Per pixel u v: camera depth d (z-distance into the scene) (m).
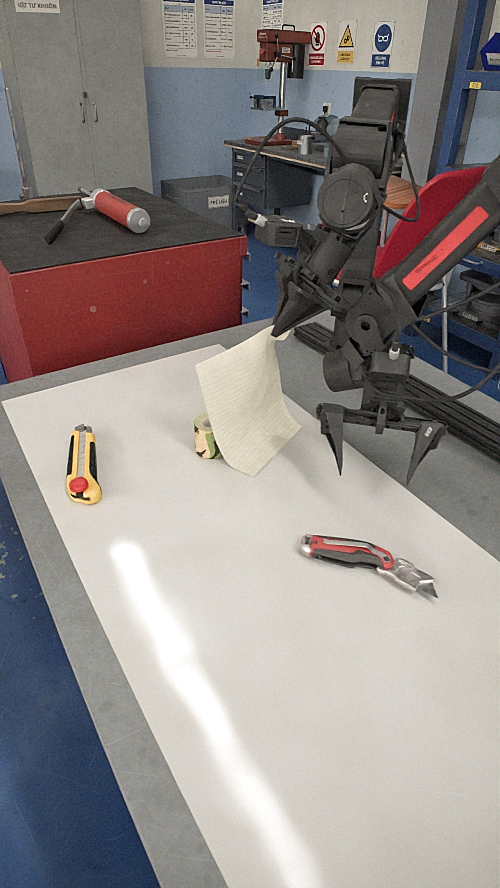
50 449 0.780
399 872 0.370
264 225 0.604
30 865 0.980
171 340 1.261
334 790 0.416
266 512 0.680
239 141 4.027
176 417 0.856
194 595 0.572
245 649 0.520
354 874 0.369
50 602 0.561
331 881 0.365
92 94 3.507
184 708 0.470
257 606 0.562
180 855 0.378
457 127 2.372
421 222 1.814
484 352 2.859
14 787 1.095
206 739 0.448
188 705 0.472
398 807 0.405
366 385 0.707
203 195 4.240
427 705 0.474
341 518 0.673
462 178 1.770
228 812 0.402
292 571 0.601
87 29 3.290
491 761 0.434
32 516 0.666
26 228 1.252
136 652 0.514
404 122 0.777
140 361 1.014
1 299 1.201
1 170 3.824
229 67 4.324
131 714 0.465
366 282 0.897
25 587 1.531
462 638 0.532
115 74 3.517
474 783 0.420
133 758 0.434
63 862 0.987
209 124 4.489
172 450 0.783
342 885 0.363
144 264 1.124
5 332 1.349
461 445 0.808
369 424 0.693
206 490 0.712
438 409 0.847
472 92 2.804
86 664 0.503
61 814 1.057
